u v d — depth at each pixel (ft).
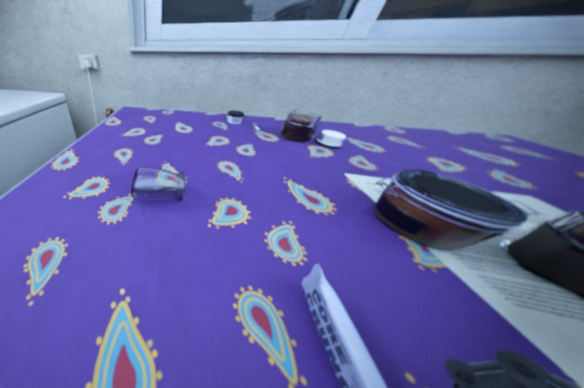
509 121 2.130
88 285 0.698
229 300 0.658
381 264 0.768
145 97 3.101
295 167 1.387
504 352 0.337
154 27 2.732
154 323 0.602
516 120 2.111
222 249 0.823
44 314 0.622
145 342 0.564
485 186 1.203
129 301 0.654
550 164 1.433
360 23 2.178
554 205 1.059
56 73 3.281
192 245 0.840
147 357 0.536
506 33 2.040
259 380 0.500
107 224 0.938
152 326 0.596
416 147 1.671
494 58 1.902
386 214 0.914
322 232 0.901
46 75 3.355
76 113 3.651
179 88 2.878
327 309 0.547
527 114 2.062
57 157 1.503
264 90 2.594
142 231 0.903
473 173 1.327
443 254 0.806
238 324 0.601
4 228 0.915
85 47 2.902
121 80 3.046
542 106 1.999
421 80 2.130
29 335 0.577
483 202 0.736
